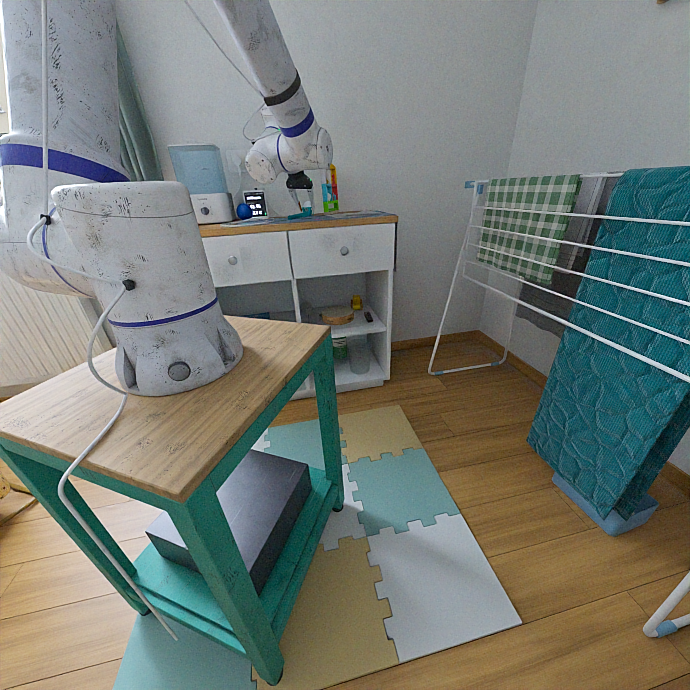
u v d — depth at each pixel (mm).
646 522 848
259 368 500
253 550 592
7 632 696
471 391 1420
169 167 1188
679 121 823
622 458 692
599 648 626
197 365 447
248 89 1127
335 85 1175
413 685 593
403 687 592
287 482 728
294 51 1104
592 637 642
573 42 1071
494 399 1360
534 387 1424
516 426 1205
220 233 979
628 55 916
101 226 347
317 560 795
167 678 611
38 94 403
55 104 411
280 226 1007
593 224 938
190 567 649
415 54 1181
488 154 1410
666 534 817
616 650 622
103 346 1373
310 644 648
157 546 657
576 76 1078
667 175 545
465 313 1803
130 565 643
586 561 770
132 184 346
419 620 675
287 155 853
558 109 1163
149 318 406
